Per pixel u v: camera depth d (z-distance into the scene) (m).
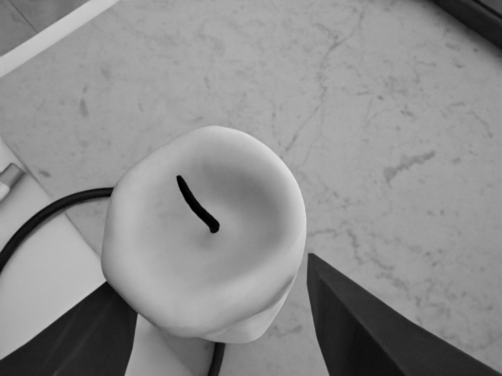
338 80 0.266
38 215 0.233
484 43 0.277
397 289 0.242
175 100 0.256
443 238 0.250
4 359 0.080
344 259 0.244
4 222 0.238
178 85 0.258
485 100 0.269
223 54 0.264
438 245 0.249
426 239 0.249
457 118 0.266
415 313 0.240
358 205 0.251
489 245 0.251
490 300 0.245
